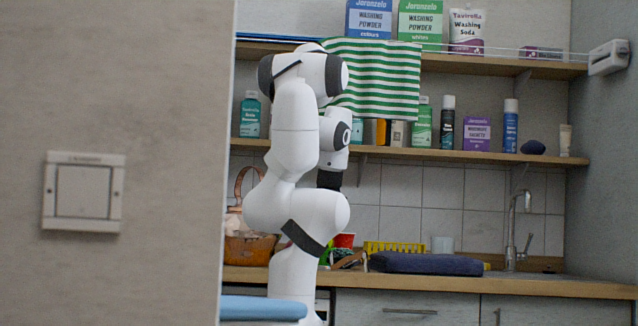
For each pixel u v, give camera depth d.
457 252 3.118
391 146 3.002
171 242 0.962
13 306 0.943
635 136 2.626
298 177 2.049
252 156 3.092
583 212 2.994
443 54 2.941
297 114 1.993
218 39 0.980
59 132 0.959
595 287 2.531
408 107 2.657
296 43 2.886
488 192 3.154
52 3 0.968
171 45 0.976
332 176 2.539
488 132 3.030
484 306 2.542
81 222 0.946
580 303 2.566
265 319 1.368
